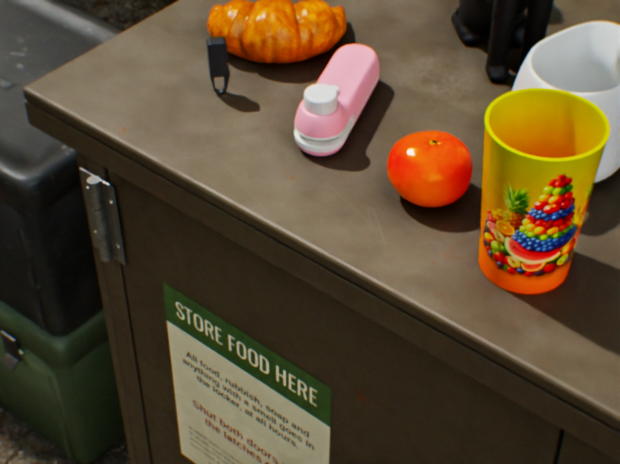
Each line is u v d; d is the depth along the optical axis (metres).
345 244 0.835
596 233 0.845
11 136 1.523
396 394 0.926
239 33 0.997
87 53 1.028
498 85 0.992
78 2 2.953
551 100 0.769
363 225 0.851
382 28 1.063
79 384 1.715
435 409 0.901
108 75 1.002
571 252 0.787
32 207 1.467
